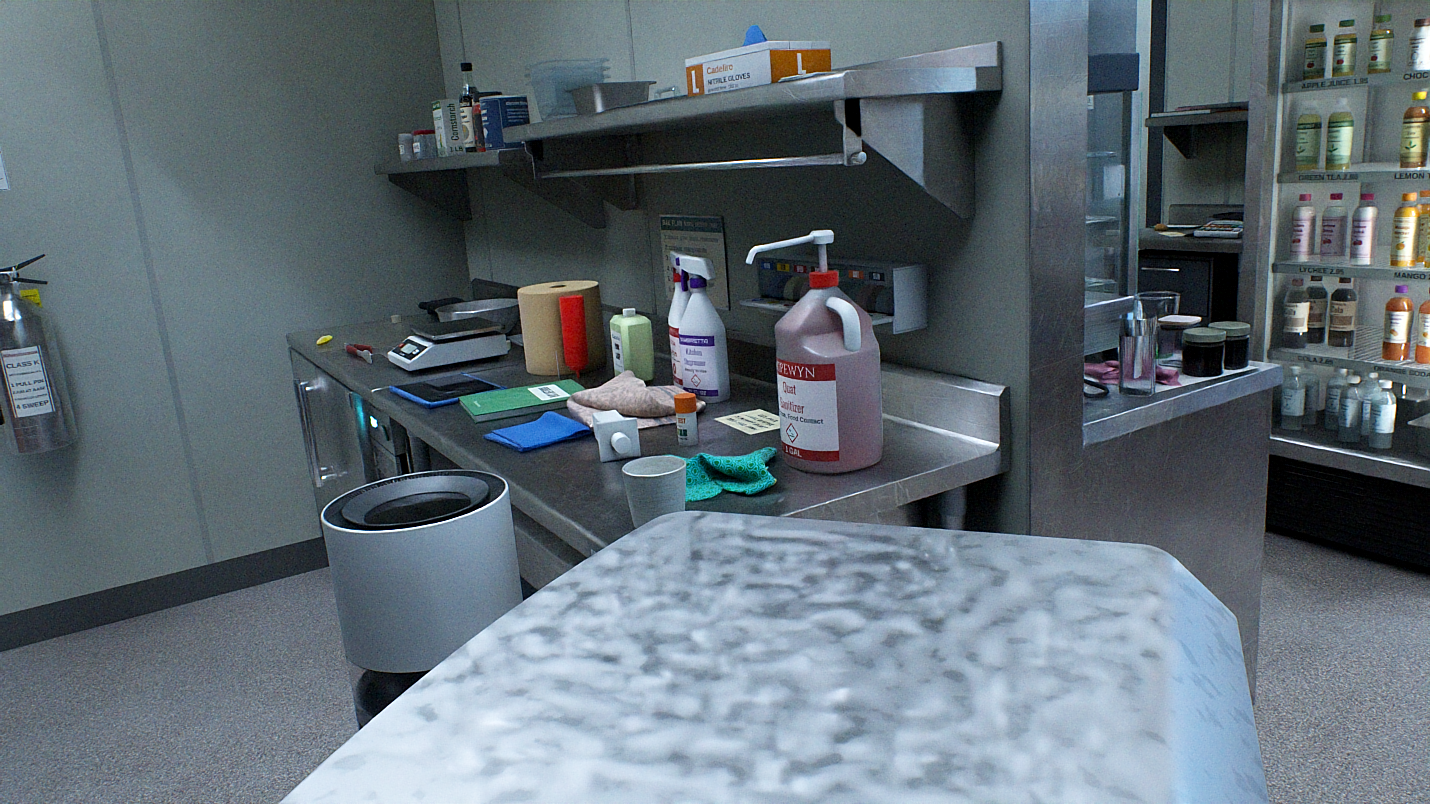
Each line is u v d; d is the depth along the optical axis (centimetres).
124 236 318.7
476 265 370.1
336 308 356.2
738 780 66.6
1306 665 255.3
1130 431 175.0
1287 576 304.6
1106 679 75.3
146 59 314.2
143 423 330.0
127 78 312.3
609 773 68.4
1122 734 68.4
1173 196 413.6
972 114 153.7
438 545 123.6
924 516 166.7
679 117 170.5
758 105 150.4
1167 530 186.4
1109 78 198.7
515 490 158.3
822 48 161.5
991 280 157.4
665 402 193.2
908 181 169.1
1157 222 421.6
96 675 298.8
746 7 198.8
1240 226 350.5
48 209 307.1
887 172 173.0
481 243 360.8
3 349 291.4
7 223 302.2
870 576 96.1
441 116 311.7
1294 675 251.2
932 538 104.1
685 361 202.0
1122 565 94.4
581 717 75.6
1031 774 64.9
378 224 359.1
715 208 222.4
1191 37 394.5
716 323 198.1
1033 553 98.5
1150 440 179.1
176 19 316.7
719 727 72.9
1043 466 159.1
